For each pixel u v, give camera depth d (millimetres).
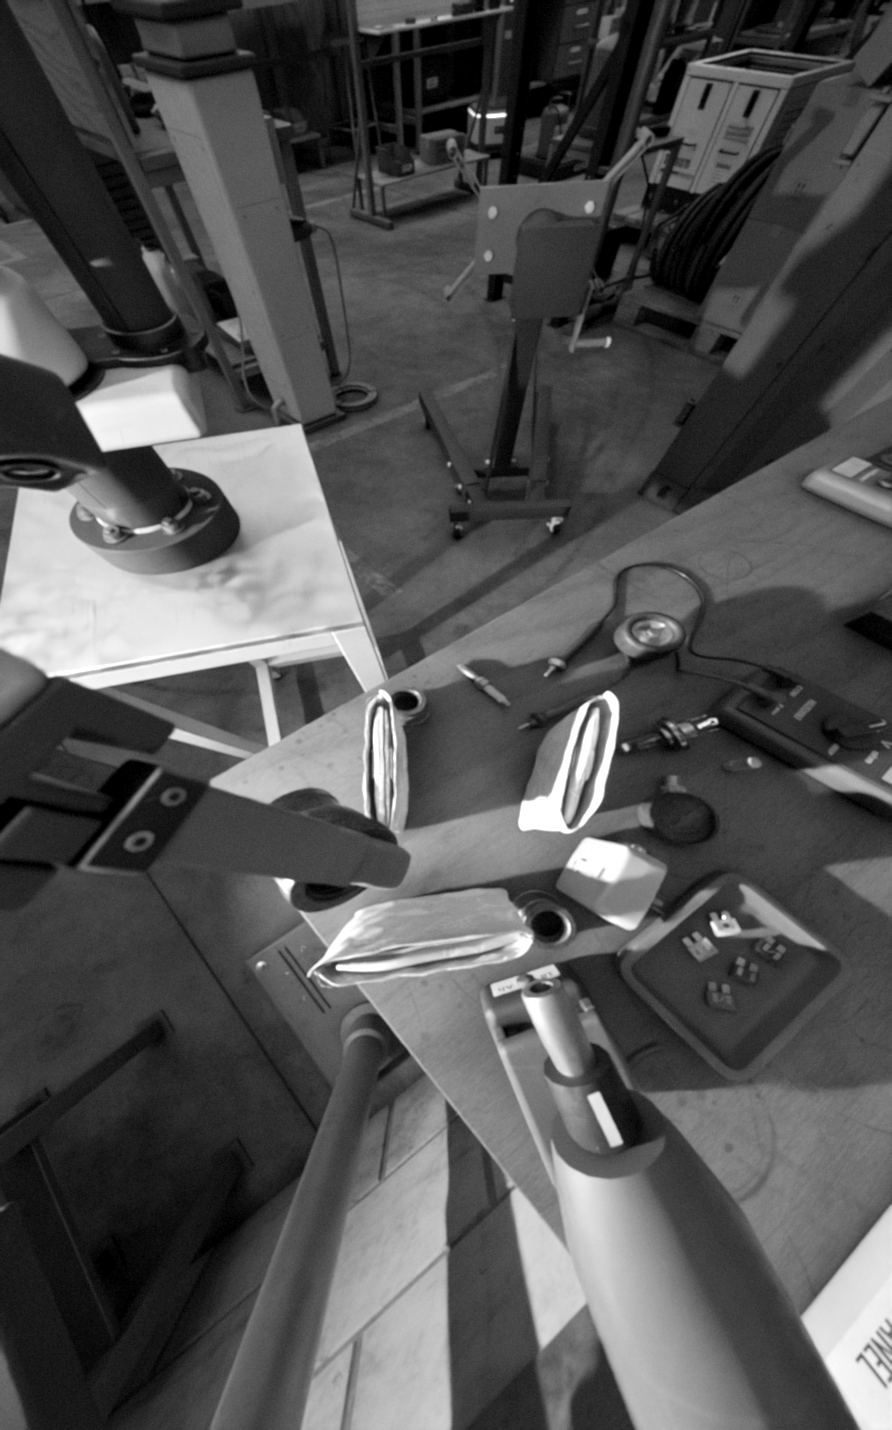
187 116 1105
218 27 1000
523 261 923
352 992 973
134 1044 901
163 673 459
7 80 208
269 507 508
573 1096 136
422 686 419
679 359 2156
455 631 1459
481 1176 605
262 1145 895
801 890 329
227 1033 981
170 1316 723
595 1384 349
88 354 323
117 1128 914
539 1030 150
